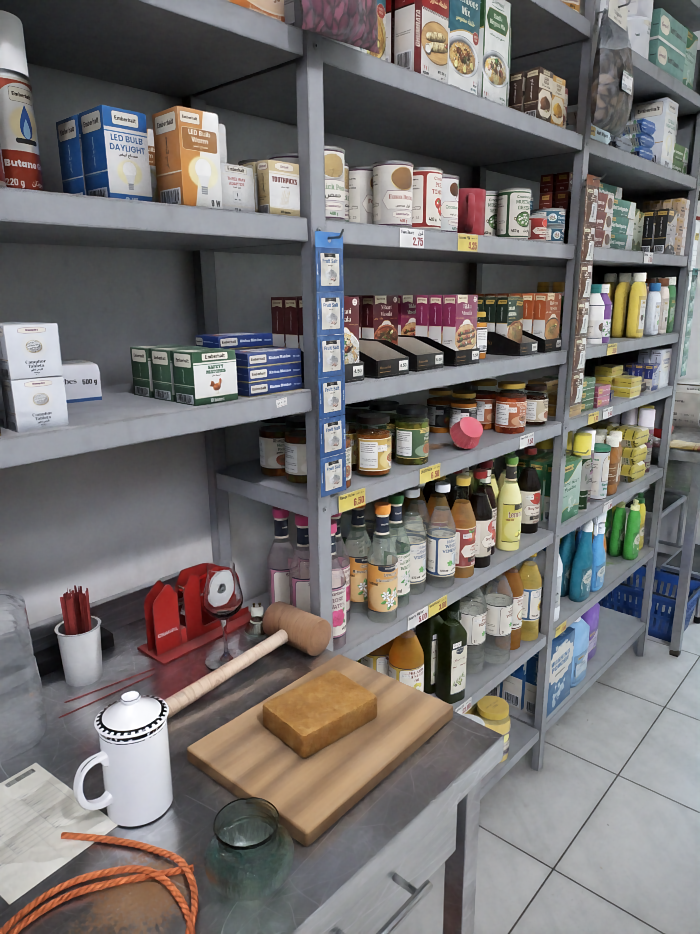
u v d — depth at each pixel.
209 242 1.001
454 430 1.451
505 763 1.866
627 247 1.966
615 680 2.519
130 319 1.150
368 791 0.804
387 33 1.144
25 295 1.017
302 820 0.738
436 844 0.882
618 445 2.132
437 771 0.842
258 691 1.014
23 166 0.768
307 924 0.645
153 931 0.635
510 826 1.838
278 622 1.126
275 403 1.009
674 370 2.387
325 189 1.038
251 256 1.317
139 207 0.797
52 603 1.131
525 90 1.448
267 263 1.349
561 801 1.926
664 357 2.321
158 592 1.116
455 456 1.410
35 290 1.026
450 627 1.570
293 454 1.208
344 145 1.451
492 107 1.296
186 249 1.162
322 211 1.011
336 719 0.859
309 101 0.957
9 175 0.763
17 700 0.997
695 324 3.195
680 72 1.989
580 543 2.109
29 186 0.777
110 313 1.121
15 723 0.943
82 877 0.686
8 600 1.075
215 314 1.241
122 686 1.030
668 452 2.482
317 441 1.086
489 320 1.601
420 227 1.232
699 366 3.218
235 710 0.969
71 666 1.020
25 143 0.766
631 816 1.870
